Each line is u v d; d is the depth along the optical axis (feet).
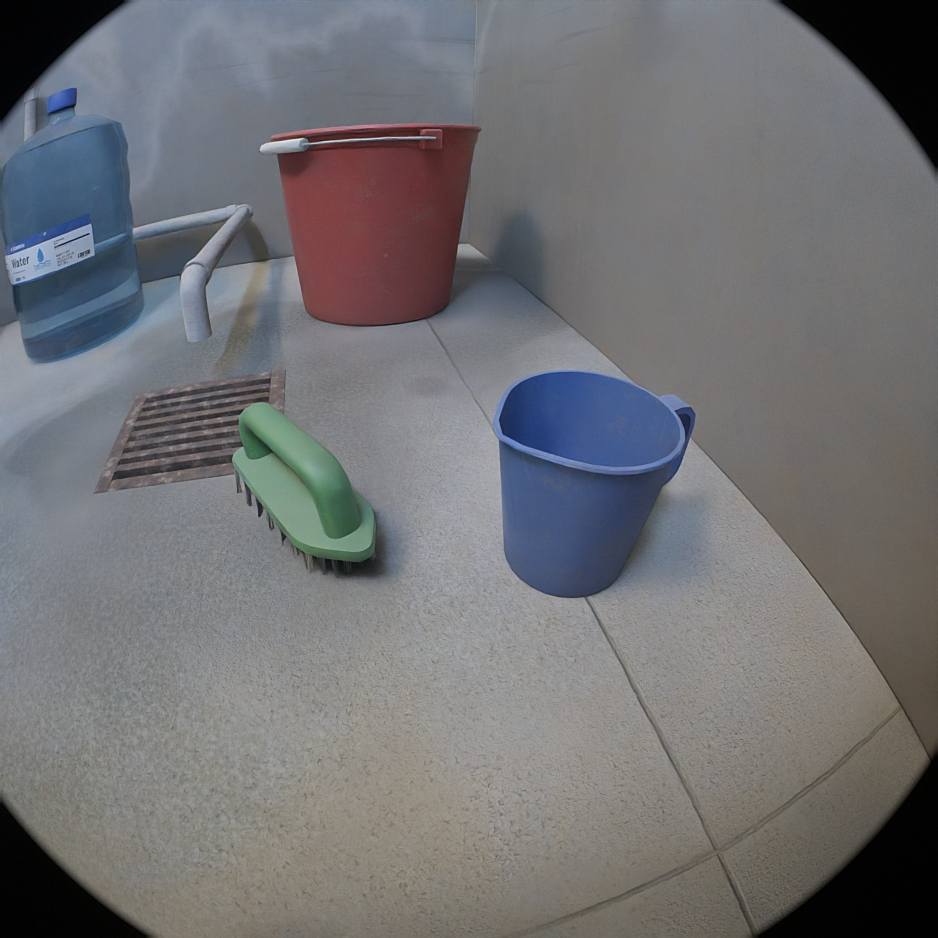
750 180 1.112
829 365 1.017
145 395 1.828
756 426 1.335
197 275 1.662
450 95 3.038
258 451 1.309
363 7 2.432
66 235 1.830
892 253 0.725
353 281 2.188
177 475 1.429
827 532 1.082
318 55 2.612
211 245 1.965
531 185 2.534
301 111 2.858
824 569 1.092
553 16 1.769
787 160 0.947
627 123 1.584
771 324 1.200
